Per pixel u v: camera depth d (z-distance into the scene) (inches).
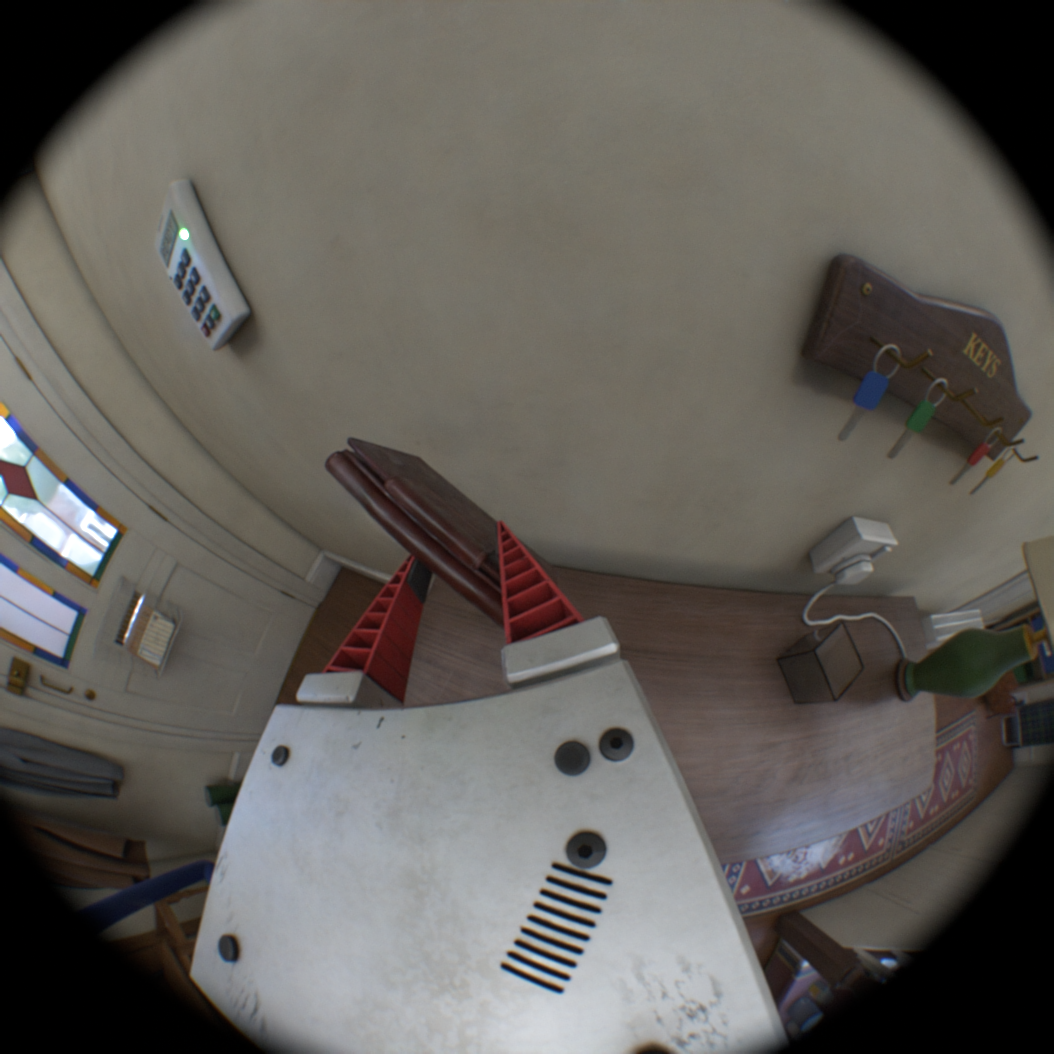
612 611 12.59
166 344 6.97
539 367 6.60
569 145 1.99
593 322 5.17
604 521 11.78
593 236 3.54
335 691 2.28
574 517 12.19
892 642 5.21
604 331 5.28
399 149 2.10
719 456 6.96
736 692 8.43
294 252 4.09
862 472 4.52
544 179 2.71
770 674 8.28
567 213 3.25
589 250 3.82
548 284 4.69
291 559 42.80
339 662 3.03
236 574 30.78
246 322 6.24
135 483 12.87
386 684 2.91
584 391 6.83
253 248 3.59
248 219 2.63
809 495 6.42
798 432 5.05
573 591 13.68
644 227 3.07
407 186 2.94
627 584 13.33
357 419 10.36
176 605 18.95
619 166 2.15
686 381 5.56
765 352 4.03
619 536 12.47
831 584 7.48
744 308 3.53
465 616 13.75
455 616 13.83
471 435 9.54
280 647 38.57
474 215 3.56
